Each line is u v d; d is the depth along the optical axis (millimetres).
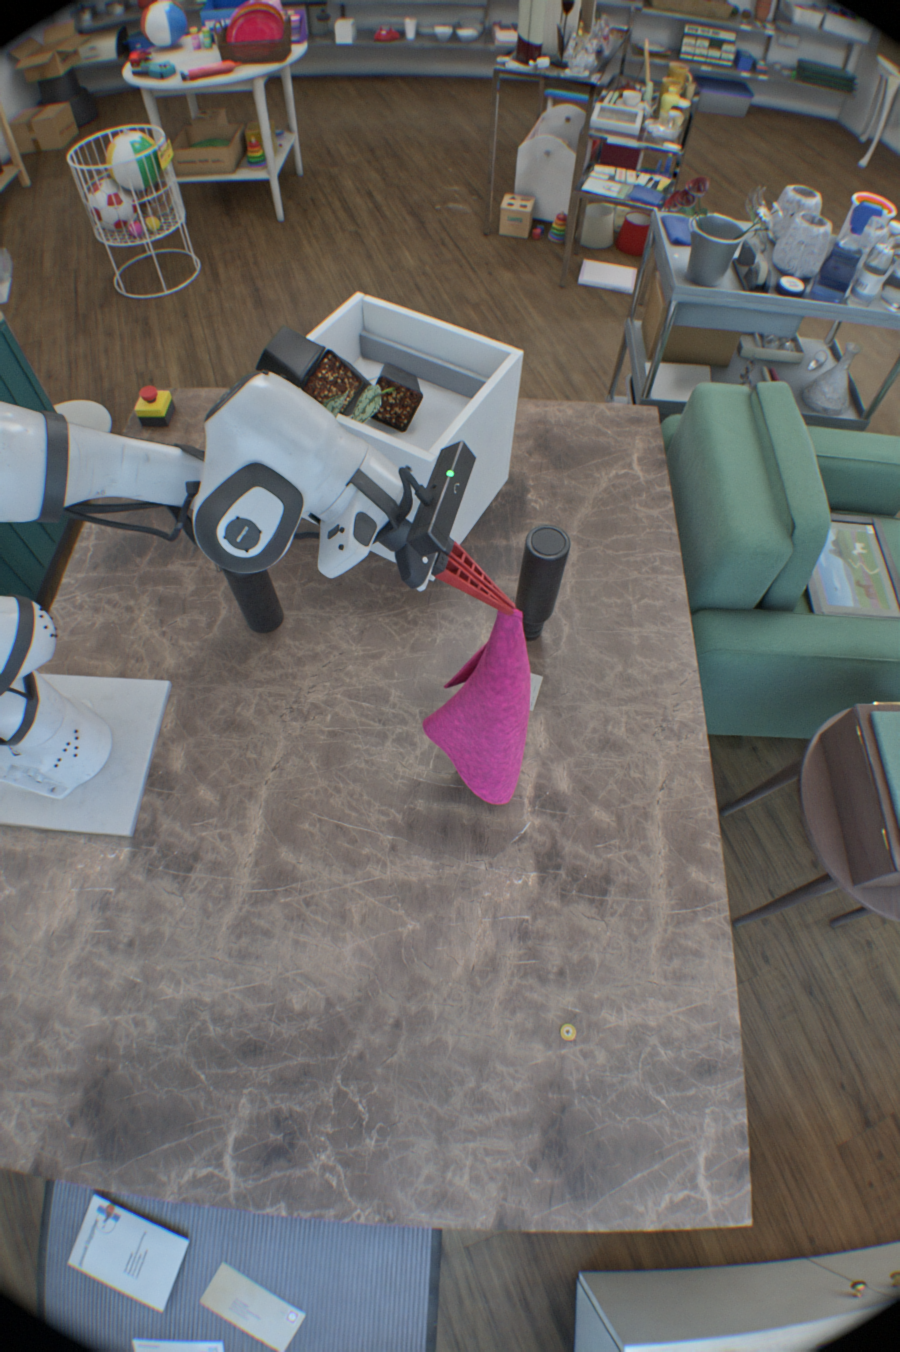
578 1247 1359
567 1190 868
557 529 1069
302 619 1302
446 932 1035
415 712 1212
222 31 2583
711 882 1076
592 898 1062
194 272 3054
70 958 998
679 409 1902
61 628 1283
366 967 1008
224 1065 936
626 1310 1104
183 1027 959
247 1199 853
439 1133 902
